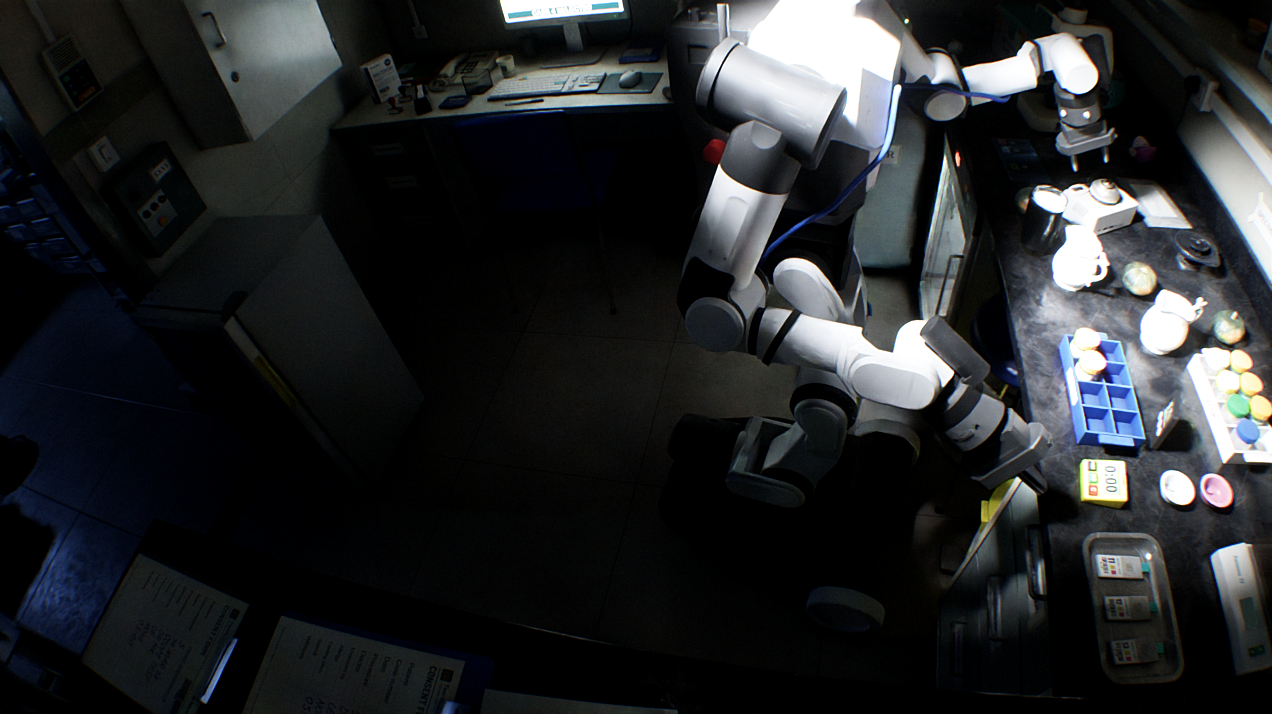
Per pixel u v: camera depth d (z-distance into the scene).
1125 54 1.531
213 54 1.488
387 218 2.728
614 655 0.718
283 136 2.121
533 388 2.290
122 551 2.067
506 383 2.325
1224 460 0.805
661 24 2.356
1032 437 0.738
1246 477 0.782
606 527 1.894
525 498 1.999
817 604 1.490
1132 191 1.261
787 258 1.031
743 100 0.642
